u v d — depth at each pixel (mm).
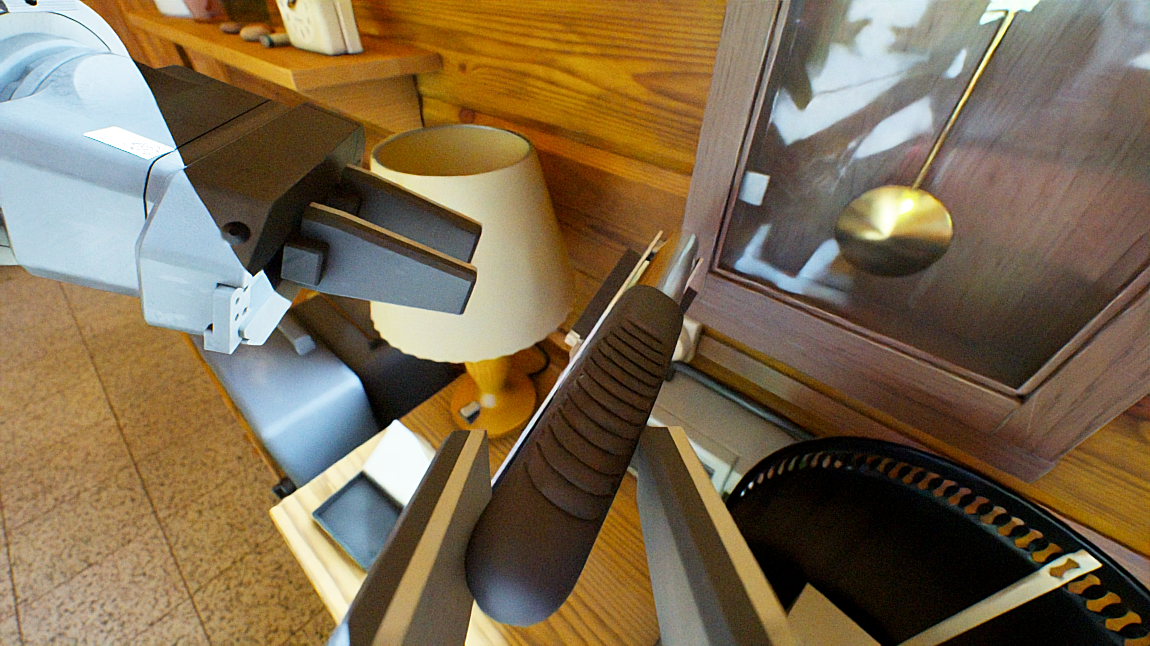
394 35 658
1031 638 230
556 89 506
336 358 689
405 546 57
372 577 52
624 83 445
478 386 642
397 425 580
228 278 111
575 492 75
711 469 461
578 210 580
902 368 280
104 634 1085
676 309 132
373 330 782
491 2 508
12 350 1828
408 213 183
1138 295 198
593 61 457
